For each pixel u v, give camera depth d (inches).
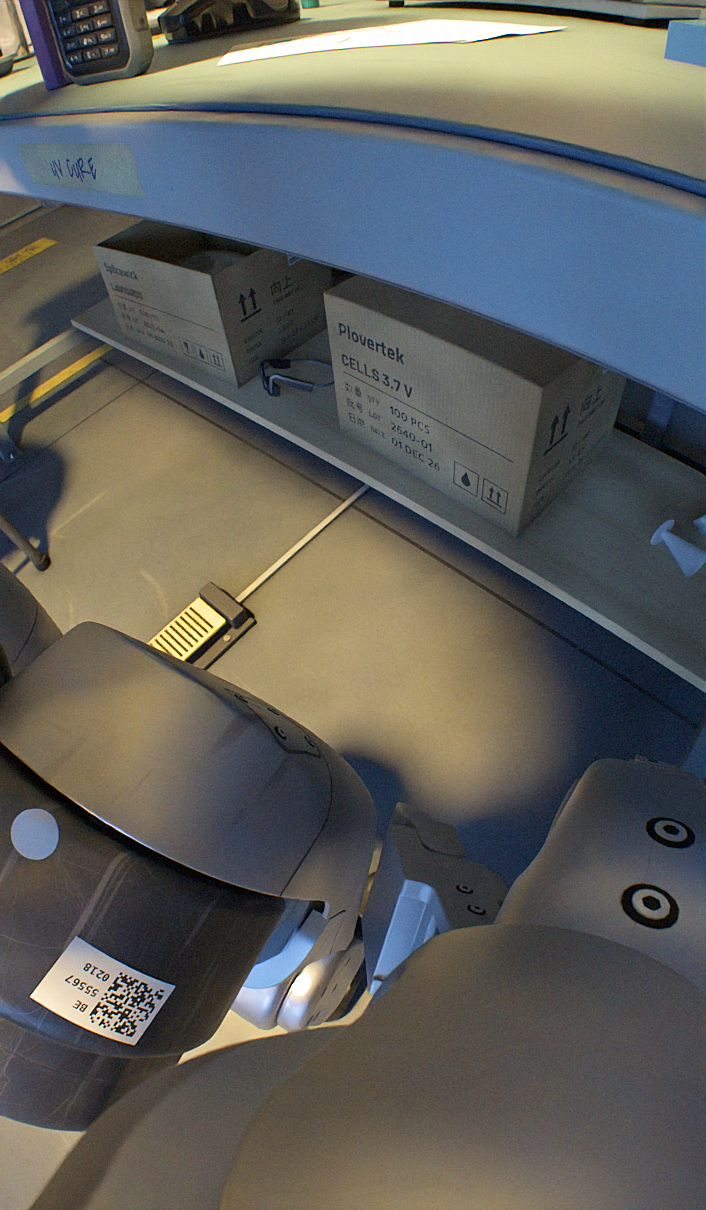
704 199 3.38
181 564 41.99
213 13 11.74
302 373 40.72
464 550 40.71
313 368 40.97
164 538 43.56
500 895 4.34
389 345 28.20
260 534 42.96
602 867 3.14
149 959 4.05
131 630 39.10
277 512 44.05
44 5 8.34
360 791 7.61
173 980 4.22
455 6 14.29
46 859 3.85
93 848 3.96
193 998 4.43
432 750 32.96
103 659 5.05
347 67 6.47
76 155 7.41
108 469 48.77
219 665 37.09
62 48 8.42
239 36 11.50
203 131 5.57
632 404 40.84
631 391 41.73
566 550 30.20
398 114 4.51
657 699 33.34
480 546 31.24
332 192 5.15
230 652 37.57
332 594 39.48
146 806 4.28
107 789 4.23
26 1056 3.61
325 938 8.95
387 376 29.87
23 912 3.71
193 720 4.81
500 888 4.50
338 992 16.77
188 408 52.51
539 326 4.73
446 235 4.70
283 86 5.86
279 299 38.68
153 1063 4.58
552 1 11.73
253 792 4.88
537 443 25.82
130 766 4.40
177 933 4.21
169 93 6.59
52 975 3.66
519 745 32.66
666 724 32.41
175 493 46.21
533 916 2.86
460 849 5.29
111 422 52.64
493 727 33.41
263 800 4.95
